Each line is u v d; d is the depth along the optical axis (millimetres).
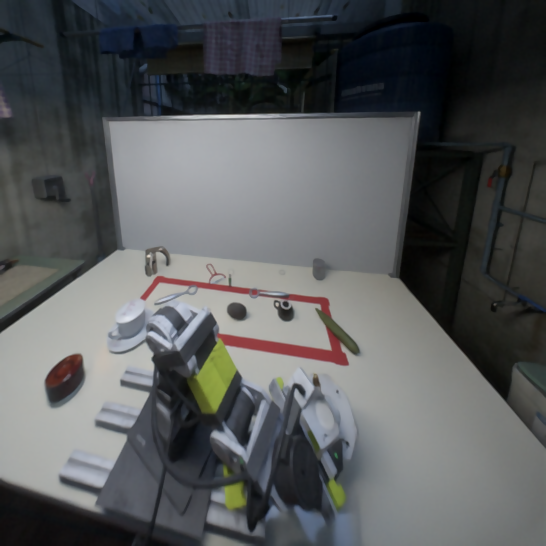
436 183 1293
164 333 335
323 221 916
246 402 320
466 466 380
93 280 872
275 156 904
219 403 299
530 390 449
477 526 321
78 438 415
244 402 319
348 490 354
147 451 376
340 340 607
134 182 1042
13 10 1028
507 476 368
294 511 334
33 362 555
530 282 825
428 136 1052
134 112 1960
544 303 782
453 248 1101
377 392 490
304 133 868
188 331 327
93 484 347
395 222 866
